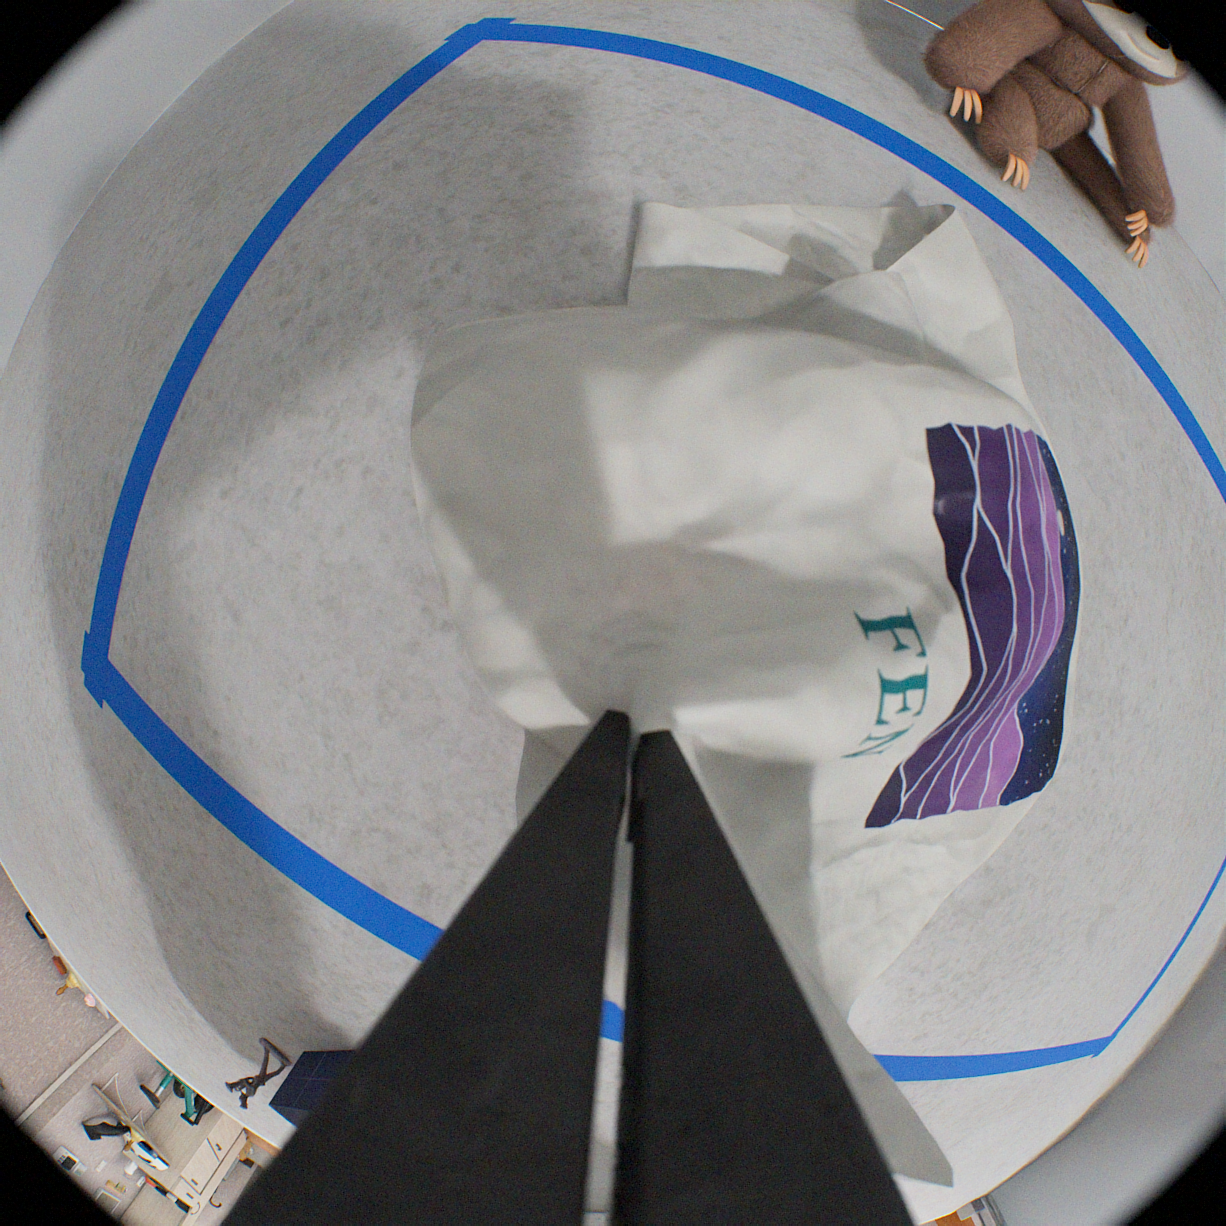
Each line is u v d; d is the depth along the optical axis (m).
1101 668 0.168
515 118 0.155
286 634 0.171
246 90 0.145
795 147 0.154
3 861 0.200
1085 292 0.154
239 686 0.173
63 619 0.174
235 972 0.186
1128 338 0.155
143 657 0.174
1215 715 0.169
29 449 0.166
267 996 0.187
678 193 0.158
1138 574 0.165
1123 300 0.153
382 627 0.171
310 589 0.170
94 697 0.176
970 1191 0.222
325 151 0.155
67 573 0.172
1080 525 0.164
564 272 0.161
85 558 0.171
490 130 0.155
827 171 0.155
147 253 0.157
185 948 0.187
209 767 0.176
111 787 0.180
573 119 0.155
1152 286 0.149
